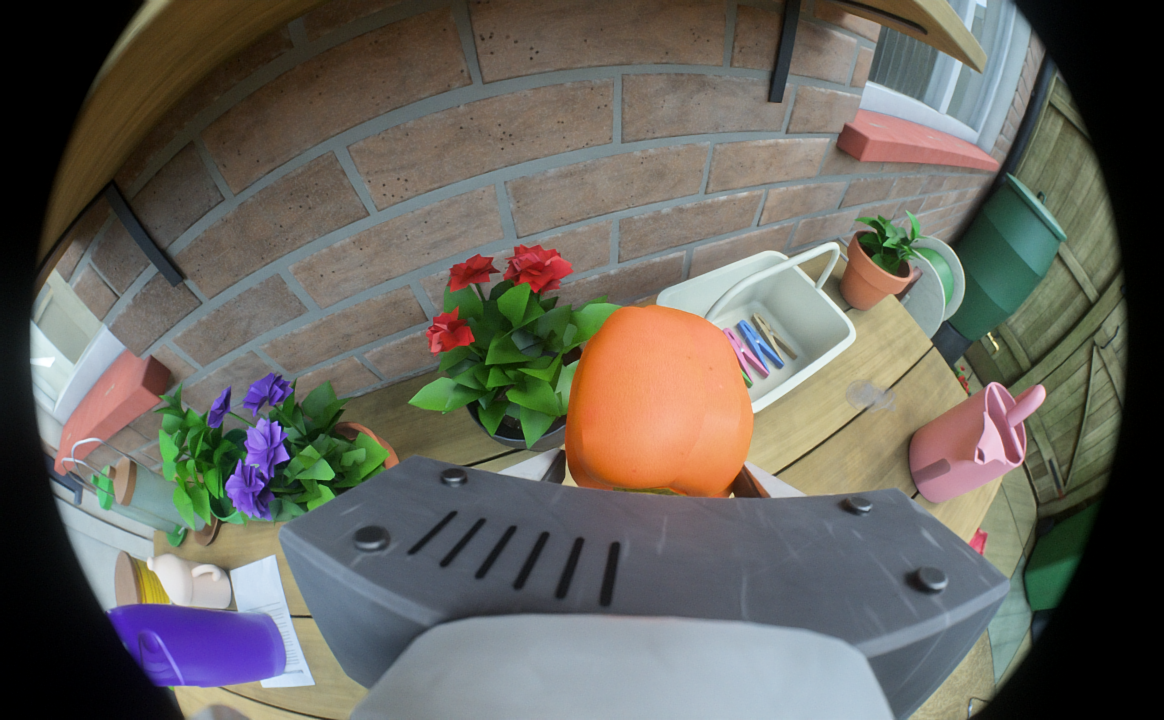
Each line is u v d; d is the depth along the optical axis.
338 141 0.180
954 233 0.960
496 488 0.065
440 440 0.358
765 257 0.379
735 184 0.349
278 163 0.165
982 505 0.211
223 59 0.075
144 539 0.513
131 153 0.067
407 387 0.401
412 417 0.376
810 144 0.327
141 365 0.177
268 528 0.279
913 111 0.407
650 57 0.209
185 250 0.157
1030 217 0.450
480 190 0.262
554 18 0.167
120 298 0.124
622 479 0.088
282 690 0.145
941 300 0.450
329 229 0.227
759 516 0.053
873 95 0.365
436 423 0.371
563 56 0.192
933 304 0.473
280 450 0.143
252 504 0.124
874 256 0.361
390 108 0.179
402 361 0.387
